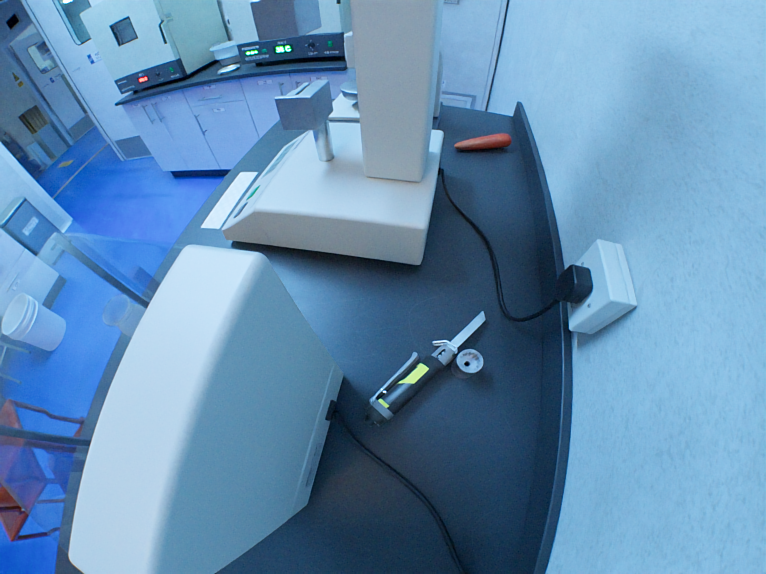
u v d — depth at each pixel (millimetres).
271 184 444
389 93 302
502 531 286
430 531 293
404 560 273
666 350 186
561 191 458
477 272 484
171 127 1519
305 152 488
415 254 446
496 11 918
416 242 419
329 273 489
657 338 201
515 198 578
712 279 145
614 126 282
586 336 325
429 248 511
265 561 269
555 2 395
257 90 1262
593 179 346
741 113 96
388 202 411
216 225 558
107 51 946
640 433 188
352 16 217
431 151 479
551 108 505
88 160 2550
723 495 85
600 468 222
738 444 91
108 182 2166
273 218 429
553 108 493
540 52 546
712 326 141
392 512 308
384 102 315
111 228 1796
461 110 795
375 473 335
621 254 266
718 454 103
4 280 1023
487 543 279
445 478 329
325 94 371
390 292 468
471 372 359
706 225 152
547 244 462
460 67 1261
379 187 429
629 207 263
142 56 1029
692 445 128
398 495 320
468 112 789
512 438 350
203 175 2017
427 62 256
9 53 1273
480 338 425
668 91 170
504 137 643
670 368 176
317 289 474
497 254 502
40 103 2140
